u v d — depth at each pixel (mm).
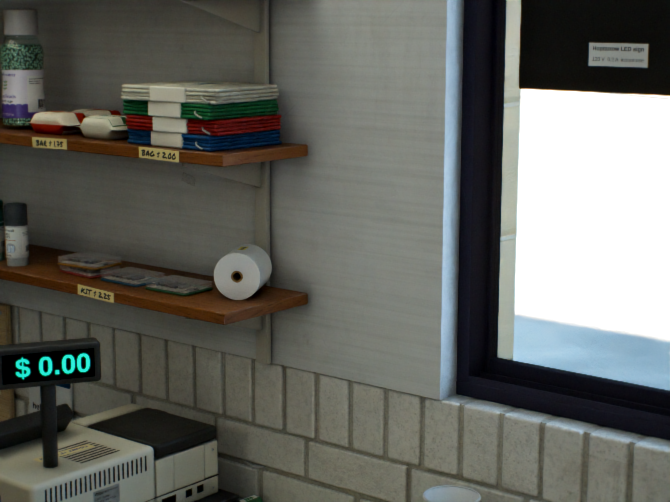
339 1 2011
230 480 2303
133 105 2050
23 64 2275
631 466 1818
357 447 2113
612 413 1862
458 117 1946
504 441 1936
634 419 1841
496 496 1956
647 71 1746
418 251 1983
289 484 2219
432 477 2025
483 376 2028
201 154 1953
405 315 2015
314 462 2174
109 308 2439
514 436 1924
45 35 2445
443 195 1941
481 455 1966
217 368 2285
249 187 2179
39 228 2533
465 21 1924
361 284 2060
